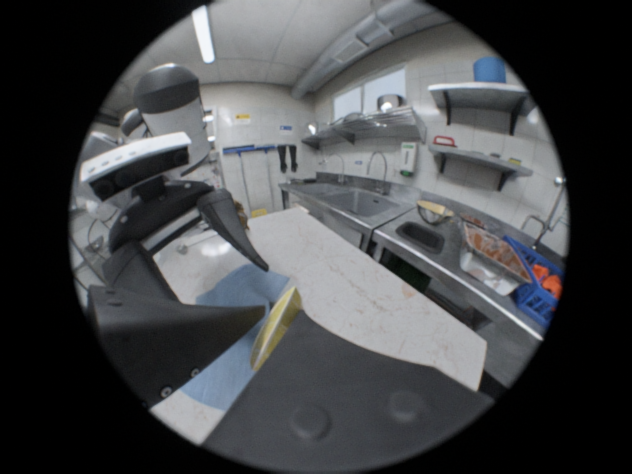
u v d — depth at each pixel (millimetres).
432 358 83
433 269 289
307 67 732
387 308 183
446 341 96
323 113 1360
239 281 199
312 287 237
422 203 627
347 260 307
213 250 327
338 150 1409
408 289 211
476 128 258
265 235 416
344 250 344
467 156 314
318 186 1587
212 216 82
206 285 209
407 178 829
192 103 70
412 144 626
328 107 1237
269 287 230
